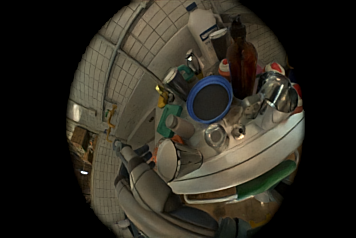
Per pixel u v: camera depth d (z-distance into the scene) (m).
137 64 0.332
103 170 0.542
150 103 0.606
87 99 0.326
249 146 0.154
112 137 0.815
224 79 0.221
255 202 0.435
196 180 0.212
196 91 0.309
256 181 0.141
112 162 0.690
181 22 0.235
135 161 0.057
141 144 1.049
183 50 0.351
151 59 0.362
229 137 0.184
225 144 0.165
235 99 0.208
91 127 0.564
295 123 0.071
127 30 0.173
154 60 0.358
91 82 0.267
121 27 0.158
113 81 0.363
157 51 0.336
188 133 0.249
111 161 0.683
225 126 0.209
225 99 0.227
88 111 0.404
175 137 0.268
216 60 0.290
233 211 0.545
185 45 0.329
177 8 0.172
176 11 0.184
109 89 0.388
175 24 0.239
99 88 0.337
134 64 0.347
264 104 0.087
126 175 0.060
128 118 0.662
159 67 0.401
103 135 0.699
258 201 0.417
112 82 0.364
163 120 0.376
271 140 0.117
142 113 0.669
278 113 0.066
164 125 0.359
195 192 0.200
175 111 0.336
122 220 0.360
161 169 0.150
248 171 0.135
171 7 0.163
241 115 0.188
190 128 0.251
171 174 0.129
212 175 0.189
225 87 0.231
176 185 0.249
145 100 0.567
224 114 0.200
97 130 0.648
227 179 0.161
